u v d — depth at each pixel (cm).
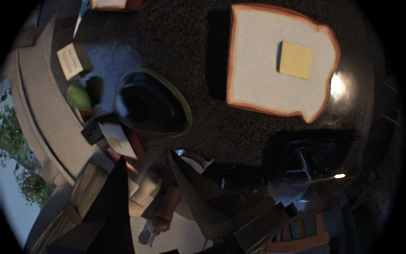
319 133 11.9
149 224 33.6
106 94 19.8
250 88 10.4
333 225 89.3
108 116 24.1
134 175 41.8
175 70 13.7
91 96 21.9
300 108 9.5
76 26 9.4
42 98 28.2
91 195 41.2
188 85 14.5
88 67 16.6
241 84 10.4
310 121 9.7
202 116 16.8
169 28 10.3
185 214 56.0
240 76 10.0
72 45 12.9
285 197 23.2
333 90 7.9
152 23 10.1
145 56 13.3
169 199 31.2
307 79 7.4
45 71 27.1
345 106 7.8
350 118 8.0
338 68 6.1
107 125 22.3
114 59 14.4
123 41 12.2
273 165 18.2
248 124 15.4
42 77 25.9
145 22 10.0
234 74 10.1
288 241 37.9
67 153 40.9
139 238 30.9
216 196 5.9
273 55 7.7
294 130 13.4
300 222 40.9
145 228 34.5
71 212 26.8
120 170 6.8
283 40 6.5
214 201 5.4
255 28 6.8
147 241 29.5
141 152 26.9
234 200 5.1
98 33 11.3
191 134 19.5
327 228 96.2
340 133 10.1
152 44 12.0
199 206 6.4
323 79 6.7
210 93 14.4
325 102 7.8
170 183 34.3
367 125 6.2
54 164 30.9
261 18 6.0
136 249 50.1
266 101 10.6
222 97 14.2
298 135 13.5
